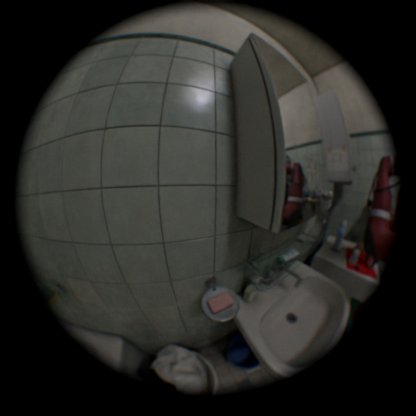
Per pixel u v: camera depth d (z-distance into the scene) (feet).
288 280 1.283
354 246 1.200
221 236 0.978
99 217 0.592
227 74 0.773
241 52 0.524
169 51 0.518
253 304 1.015
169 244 0.817
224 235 0.988
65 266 0.428
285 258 1.036
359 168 1.402
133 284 0.731
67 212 0.462
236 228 1.027
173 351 0.879
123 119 0.563
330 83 1.267
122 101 0.523
